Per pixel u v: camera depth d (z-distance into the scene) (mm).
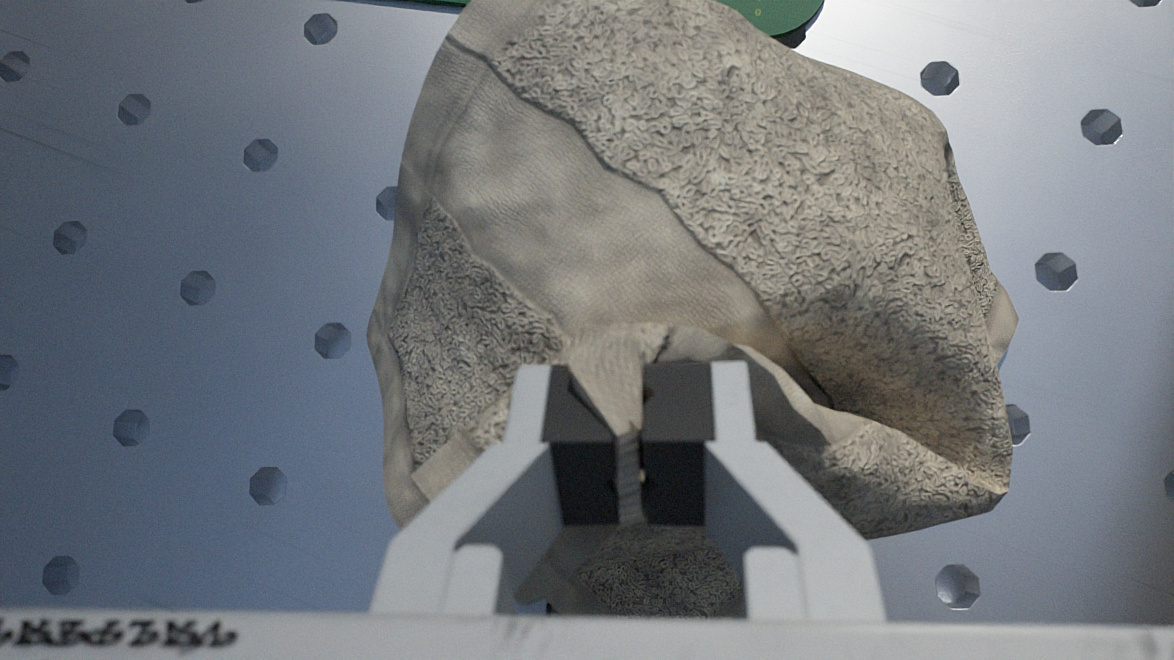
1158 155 273
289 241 294
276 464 279
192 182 302
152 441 285
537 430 115
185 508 279
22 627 88
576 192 156
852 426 166
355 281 289
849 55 289
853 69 288
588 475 117
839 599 90
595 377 118
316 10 311
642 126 156
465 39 165
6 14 322
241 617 87
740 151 156
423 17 306
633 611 257
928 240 168
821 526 98
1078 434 259
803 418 150
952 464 179
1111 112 277
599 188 155
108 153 307
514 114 161
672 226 152
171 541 278
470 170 165
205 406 285
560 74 159
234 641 84
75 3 321
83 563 279
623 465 116
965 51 285
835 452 156
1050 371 263
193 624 86
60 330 295
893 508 176
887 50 288
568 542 133
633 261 152
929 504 180
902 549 257
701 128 156
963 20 288
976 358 175
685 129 156
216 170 302
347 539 272
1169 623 246
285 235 295
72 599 277
